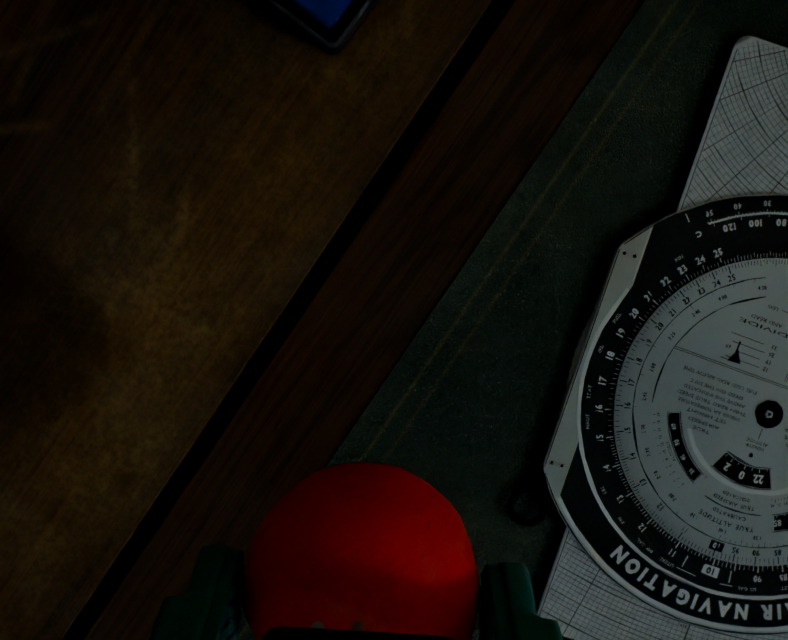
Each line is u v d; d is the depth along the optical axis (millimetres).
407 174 338
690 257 336
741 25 335
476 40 357
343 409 344
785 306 337
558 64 336
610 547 344
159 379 342
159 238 339
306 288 363
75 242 338
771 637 349
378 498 236
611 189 339
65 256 339
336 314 341
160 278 340
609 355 339
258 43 334
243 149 337
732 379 339
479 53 335
